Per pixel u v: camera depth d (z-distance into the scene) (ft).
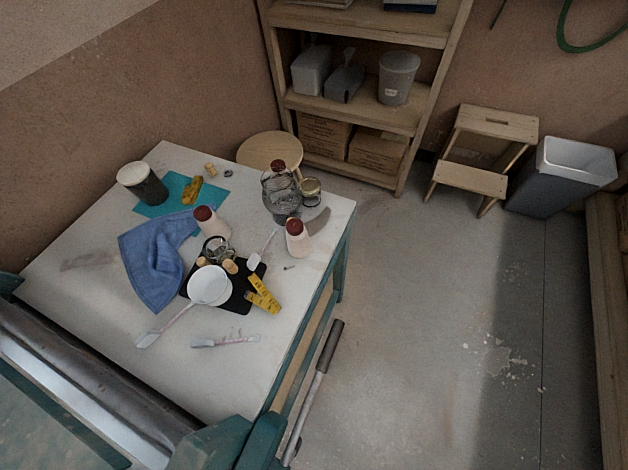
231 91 3.725
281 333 1.694
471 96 4.530
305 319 1.806
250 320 1.750
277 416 1.641
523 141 4.101
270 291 1.846
